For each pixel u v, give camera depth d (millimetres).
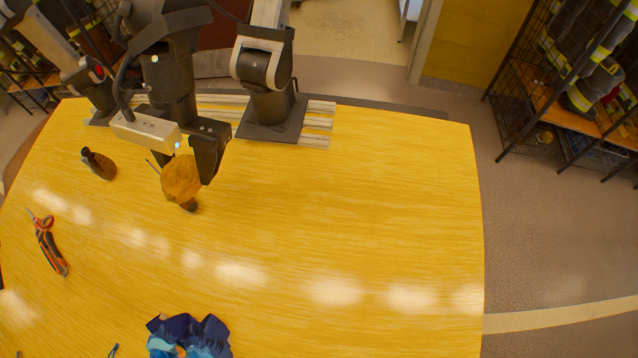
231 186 468
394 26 2069
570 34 677
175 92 235
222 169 487
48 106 1893
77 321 322
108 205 452
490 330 910
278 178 474
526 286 989
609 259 960
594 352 711
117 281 373
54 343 289
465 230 410
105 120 545
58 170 505
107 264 388
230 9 1257
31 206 449
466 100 1608
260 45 370
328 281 383
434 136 510
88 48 1119
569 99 919
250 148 508
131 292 365
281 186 466
